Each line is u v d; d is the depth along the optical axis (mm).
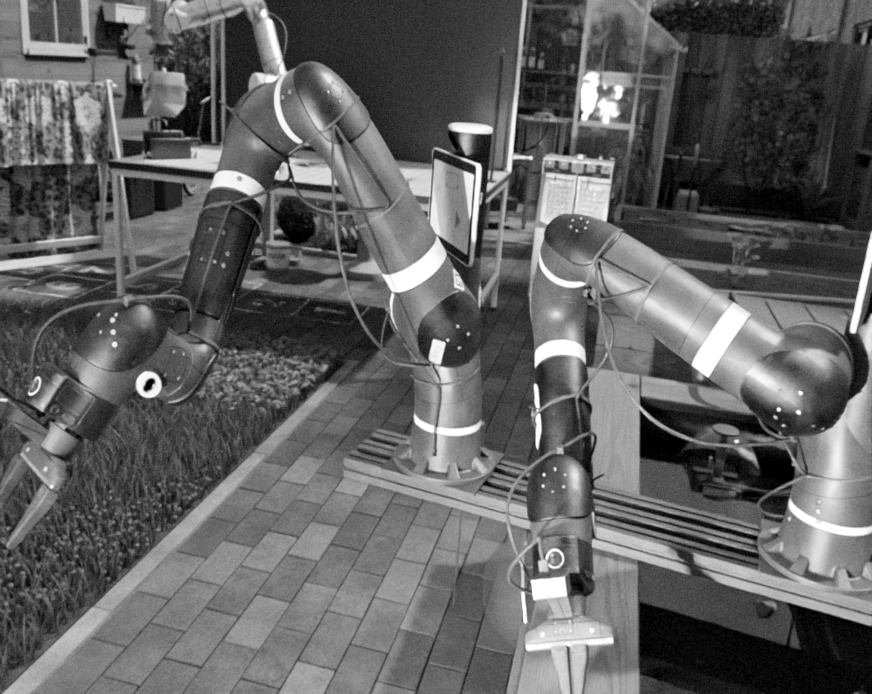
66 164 5209
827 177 9795
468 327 1361
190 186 8898
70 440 1063
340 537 2610
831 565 1371
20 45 6794
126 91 8285
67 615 2160
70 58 7409
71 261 5057
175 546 2500
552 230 1349
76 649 2061
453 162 1514
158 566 2413
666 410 2325
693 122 10015
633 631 1300
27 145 4877
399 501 2854
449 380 1586
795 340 1215
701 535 1506
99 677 1972
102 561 2321
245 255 1270
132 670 1991
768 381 1193
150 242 6268
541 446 1350
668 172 9094
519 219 8439
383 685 2006
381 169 1246
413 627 2222
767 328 1222
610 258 1292
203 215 1265
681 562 1464
